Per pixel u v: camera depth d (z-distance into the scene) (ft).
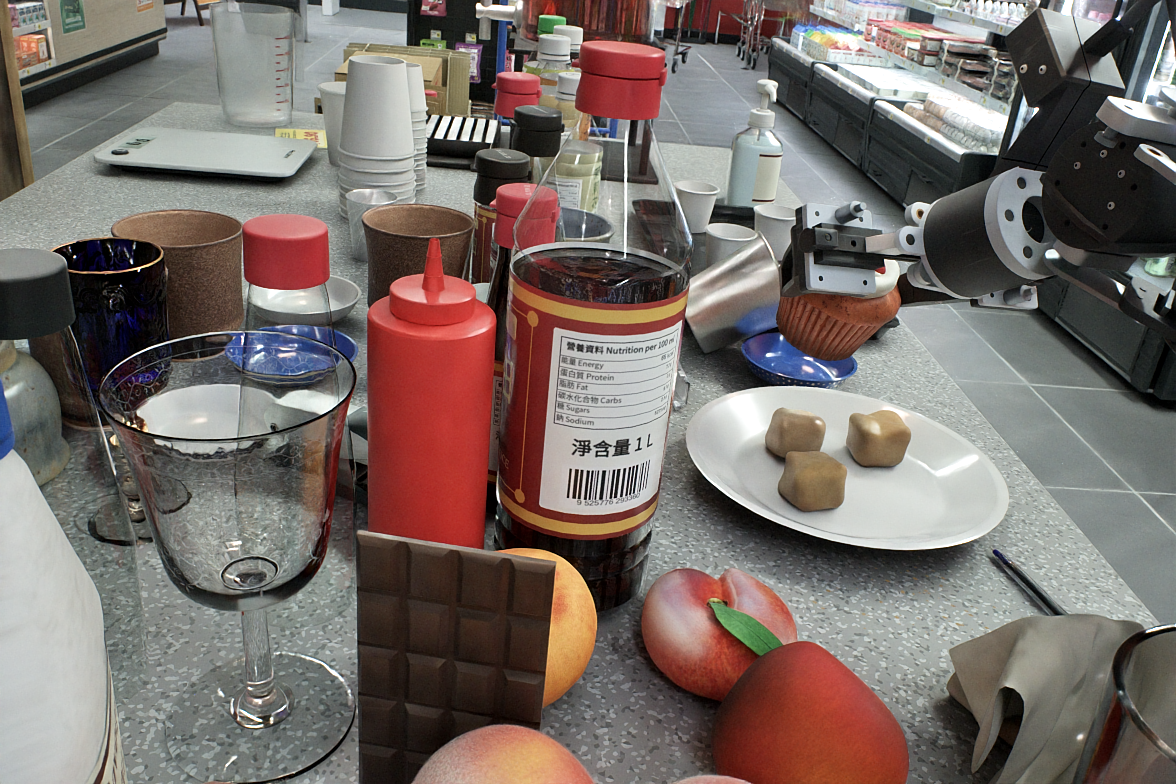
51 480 1.858
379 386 1.393
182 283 2.209
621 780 1.350
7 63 4.053
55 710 0.813
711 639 1.445
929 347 10.702
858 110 17.757
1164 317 1.461
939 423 2.251
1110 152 1.410
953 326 11.351
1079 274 1.526
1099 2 11.991
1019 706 1.430
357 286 2.682
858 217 1.712
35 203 3.276
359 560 1.136
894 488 2.075
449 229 2.612
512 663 1.169
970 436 2.385
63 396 1.954
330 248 3.151
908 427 2.126
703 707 1.488
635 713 1.464
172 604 1.582
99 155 3.645
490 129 4.476
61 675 0.822
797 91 21.999
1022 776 1.373
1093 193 1.434
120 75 19.642
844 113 18.315
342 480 1.874
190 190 3.563
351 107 3.288
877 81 18.660
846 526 1.926
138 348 1.566
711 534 1.905
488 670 1.186
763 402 2.296
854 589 1.790
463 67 8.343
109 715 0.936
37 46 16.407
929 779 1.403
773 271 2.508
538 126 2.093
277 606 1.602
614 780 1.349
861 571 1.842
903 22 20.026
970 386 9.871
